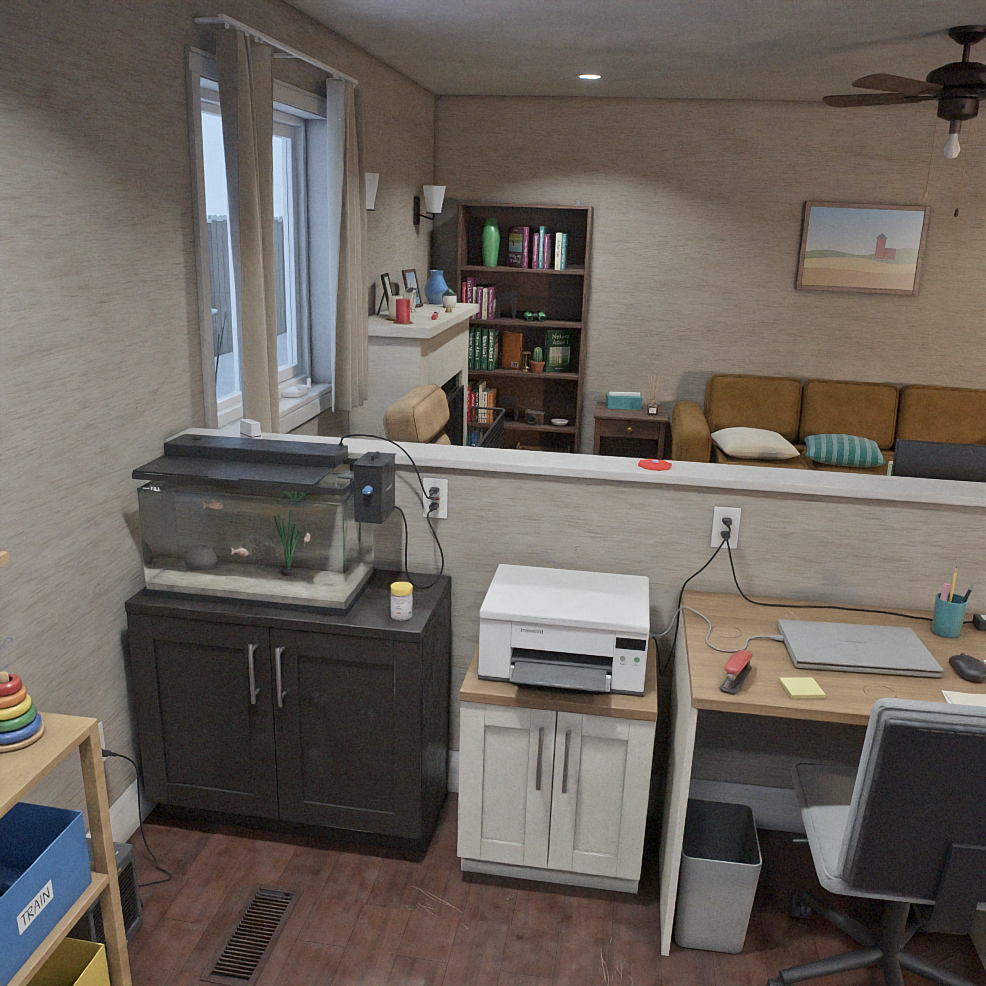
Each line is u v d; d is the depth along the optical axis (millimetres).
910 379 5544
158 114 2402
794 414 5429
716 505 2399
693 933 2172
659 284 5620
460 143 5564
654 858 2507
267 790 2438
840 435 5114
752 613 2339
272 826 2557
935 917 1696
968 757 1582
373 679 2293
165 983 2036
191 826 2573
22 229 1903
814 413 5399
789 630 2188
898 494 2295
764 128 5269
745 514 2393
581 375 5561
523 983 2075
